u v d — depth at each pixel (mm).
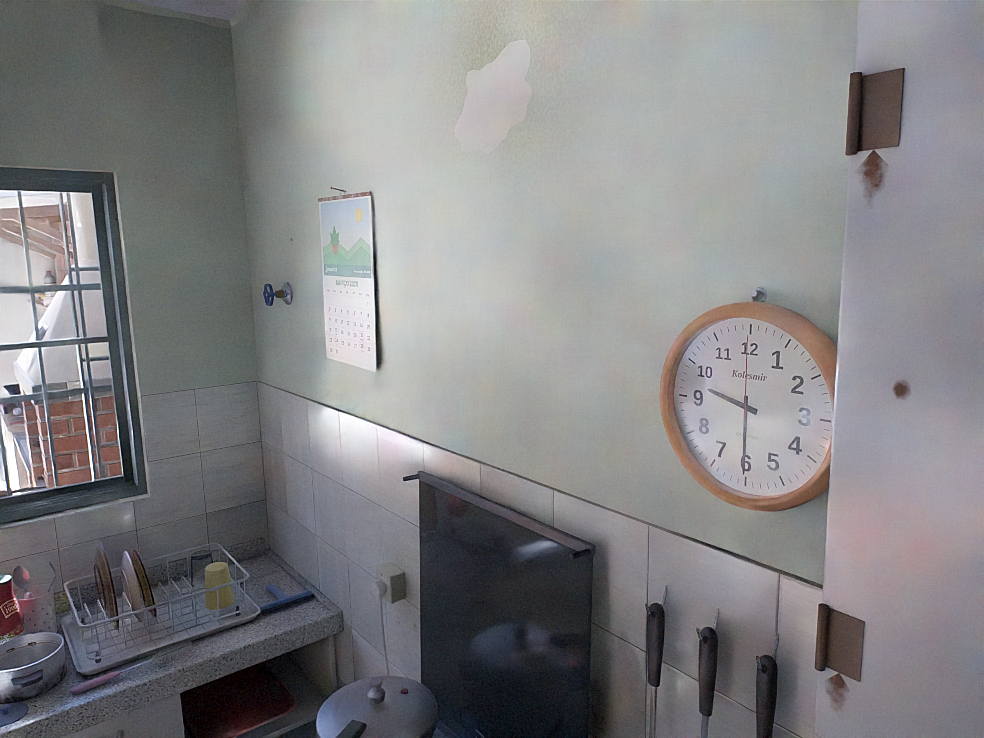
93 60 1864
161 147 1991
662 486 975
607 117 975
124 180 1943
